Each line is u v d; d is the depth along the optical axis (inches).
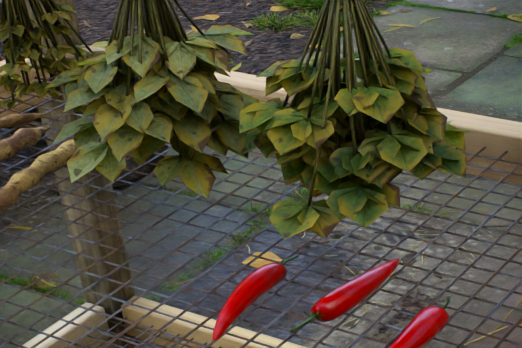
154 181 104.72
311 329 82.87
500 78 121.26
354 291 21.69
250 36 136.74
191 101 21.63
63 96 34.42
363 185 20.49
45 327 84.91
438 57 127.44
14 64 23.37
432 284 87.19
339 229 95.29
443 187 100.62
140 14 21.49
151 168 100.07
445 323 20.91
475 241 92.39
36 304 87.72
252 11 144.61
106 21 144.33
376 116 19.58
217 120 23.00
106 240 38.25
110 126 21.68
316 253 92.08
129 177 101.18
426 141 20.34
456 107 115.32
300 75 20.69
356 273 89.18
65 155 27.55
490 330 81.43
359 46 19.67
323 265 90.42
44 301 88.03
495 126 27.49
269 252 92.45
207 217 98.18
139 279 90.00
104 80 21.90
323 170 20.73
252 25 139.73
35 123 99.24
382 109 19.70
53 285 89.78
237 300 21.73
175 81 21.81
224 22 141.58
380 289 22.45
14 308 87.40
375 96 19.61
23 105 33.40
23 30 23.46
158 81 21.80
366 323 83.10
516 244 91.49
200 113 21.54
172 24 21.92
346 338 81.62
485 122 27.72
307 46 20.21
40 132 29.39
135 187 103.88
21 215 100.35
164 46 21.73
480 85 119.92
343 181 20.89
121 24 21.69
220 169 23.45
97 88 21.85
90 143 23.01
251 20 140.83
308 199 20.53
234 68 127.84
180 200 101.16
